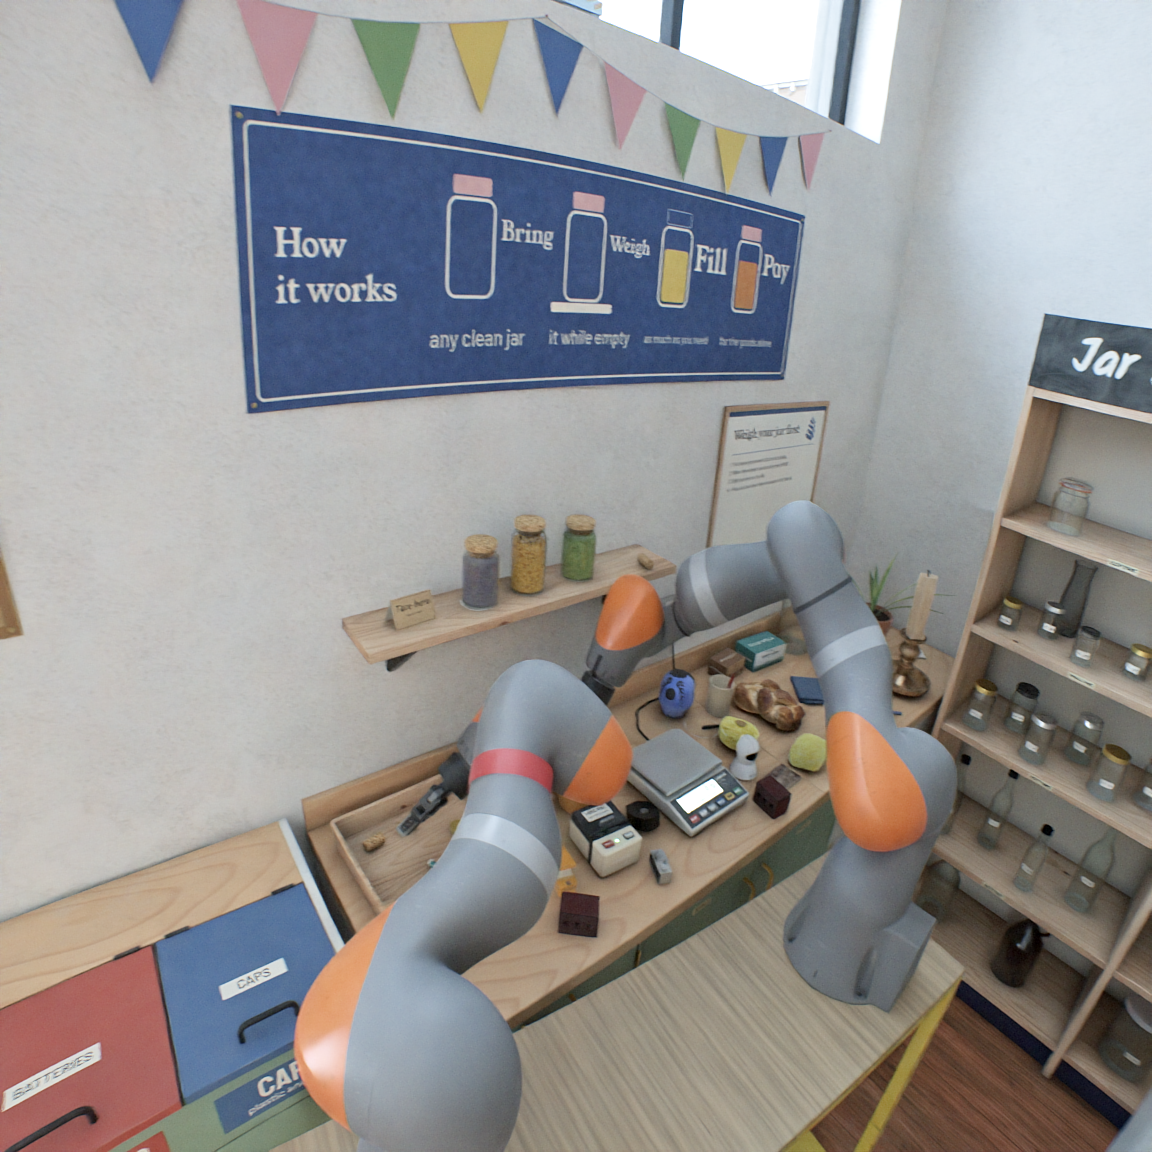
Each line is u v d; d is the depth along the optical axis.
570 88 1.208
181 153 0.862
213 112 0.869
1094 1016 1.883
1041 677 2.012
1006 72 1.786
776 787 1.534
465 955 0.708
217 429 1.025
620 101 1.272
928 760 0.988
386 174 1.053
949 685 1.940
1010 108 1.797
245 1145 0.927
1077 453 1.821
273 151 0.933
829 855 1.157
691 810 1.475
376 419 1.199
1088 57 1.631
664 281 1.513
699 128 1.433
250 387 1.033
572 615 1.686
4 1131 0.765
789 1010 1.080
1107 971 1.651
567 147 1.250
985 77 1.832
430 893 0.691
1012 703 1.992
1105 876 1.754
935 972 1.146
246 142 0.906
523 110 1.167
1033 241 1.824
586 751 0.868
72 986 0.932
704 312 1.627
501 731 0.829
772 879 1.534
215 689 1.159
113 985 0.943
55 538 0.915
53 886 1.062
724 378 1.752
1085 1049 1.790
